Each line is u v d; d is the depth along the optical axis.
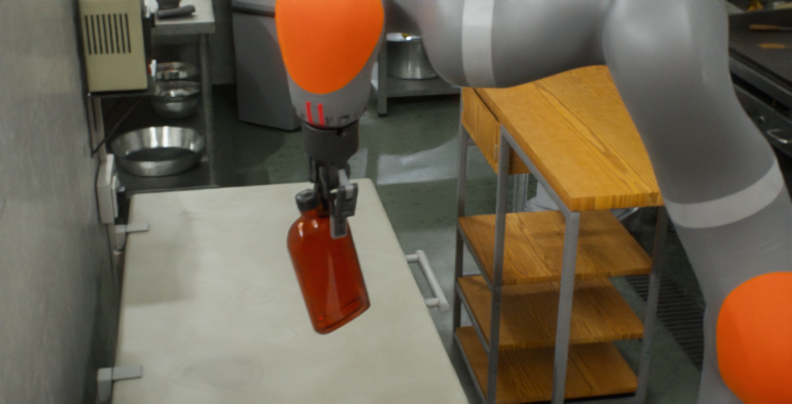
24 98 1.682
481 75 1.199
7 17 1.582
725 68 1.112
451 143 5.282
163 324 2.016
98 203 2.662
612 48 1.112
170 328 2.002
